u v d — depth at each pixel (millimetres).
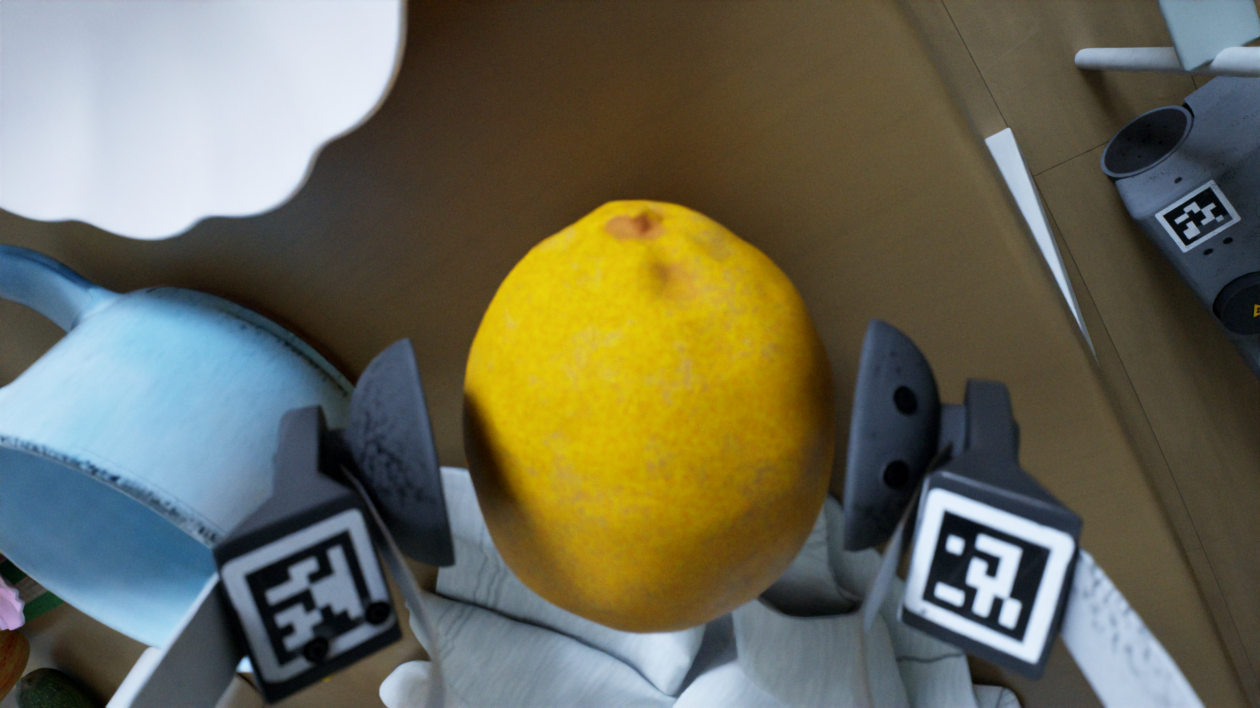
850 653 216
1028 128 851
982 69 820
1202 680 240
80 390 172
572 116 154
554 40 144
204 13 146
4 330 247
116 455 164
